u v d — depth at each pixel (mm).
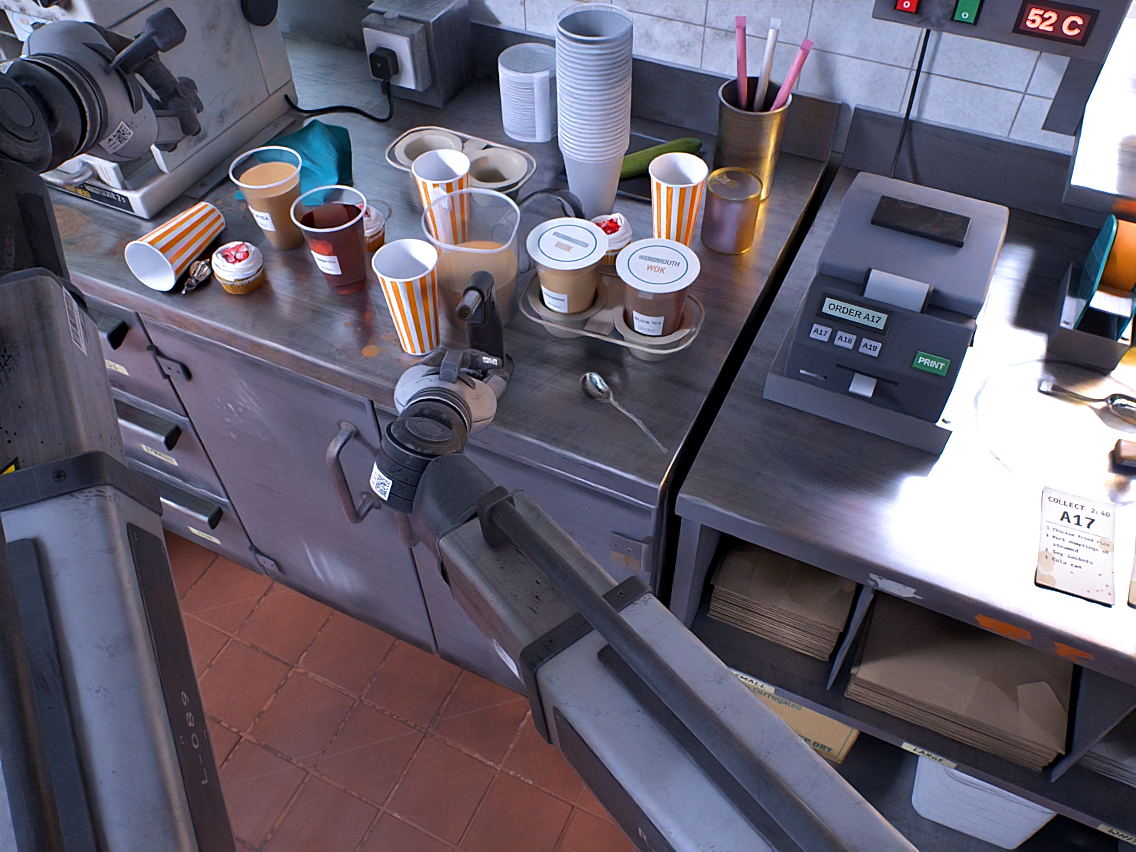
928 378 959
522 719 1756
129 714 365
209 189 1369
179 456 1551
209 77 1334
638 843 491
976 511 972
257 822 1635
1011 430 1046
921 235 984
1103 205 1104
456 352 807
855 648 1303
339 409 1194
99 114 539
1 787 351
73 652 368
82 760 358
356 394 1155
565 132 1183
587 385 1095
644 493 1020
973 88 1243
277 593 1943
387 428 680
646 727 473
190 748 394
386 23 1404
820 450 1030
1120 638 874
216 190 1372
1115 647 868
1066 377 1100
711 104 1419
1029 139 1257
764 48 1334
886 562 933
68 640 369
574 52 1092
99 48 561
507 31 1489
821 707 1251
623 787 465
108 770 358
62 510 382
